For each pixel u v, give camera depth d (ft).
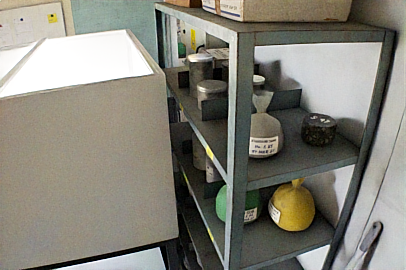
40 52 6.350
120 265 6.116
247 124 1.944
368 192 2.545
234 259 2.574
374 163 2.432
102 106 3.307
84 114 3.277
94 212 3.911
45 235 3.818
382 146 2.317
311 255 3.637
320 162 2.385
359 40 1.919
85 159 3.525
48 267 4.153
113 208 3.982
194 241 4.357
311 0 2.027
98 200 3.846
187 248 5.632
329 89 2.886
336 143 2.650
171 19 10.771
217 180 3.758
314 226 3.126
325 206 3.235
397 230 2.232
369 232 2.452
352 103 2.598
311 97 3.206
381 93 2.201
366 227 2.609
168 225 4.449
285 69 3.625
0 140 3.061
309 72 3.161
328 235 2.995
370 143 2.427
